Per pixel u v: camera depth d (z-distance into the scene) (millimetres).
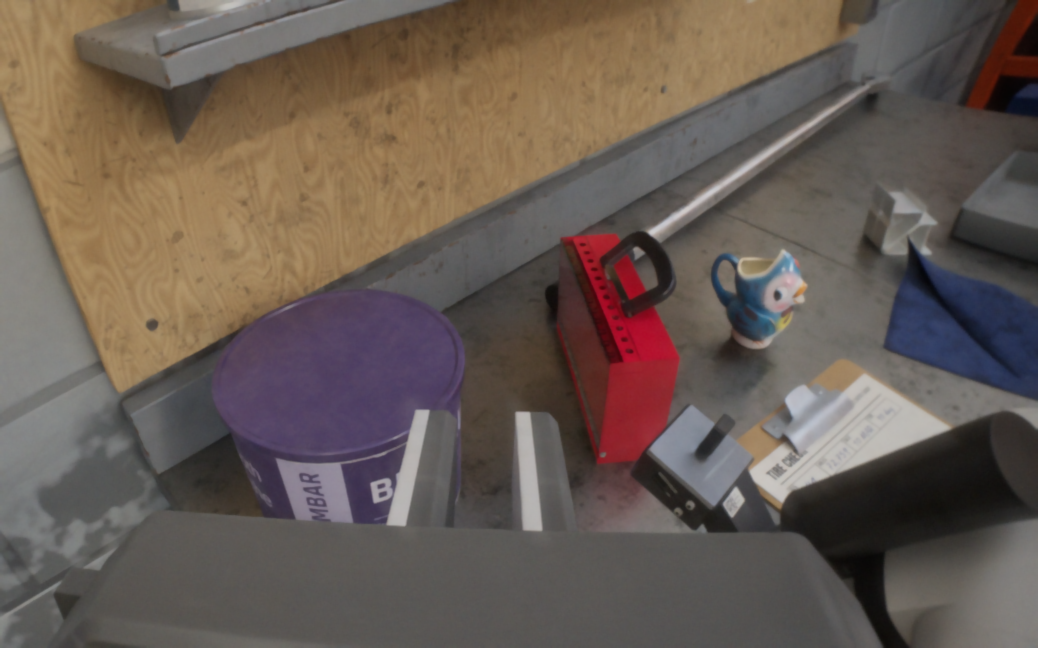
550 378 710
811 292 759
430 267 773
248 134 578
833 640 68
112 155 517
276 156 605
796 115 1162
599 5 750
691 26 875
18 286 541
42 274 550
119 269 566
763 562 81
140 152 529
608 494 590
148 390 652
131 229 556
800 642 69
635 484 593
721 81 983
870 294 742
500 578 84
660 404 570
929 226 764
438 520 116
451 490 136
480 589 83
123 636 81
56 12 438
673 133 948
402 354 548
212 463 683
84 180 512
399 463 503
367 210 694
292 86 580
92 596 91
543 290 826
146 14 454
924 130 1076
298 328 592
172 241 584
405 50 629
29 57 443
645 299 570
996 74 1979
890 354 662
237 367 563
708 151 1032
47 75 457
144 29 409
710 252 845
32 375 584
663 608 77
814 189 944
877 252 804
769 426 610
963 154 991
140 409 633
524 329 775
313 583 86
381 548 91
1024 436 183
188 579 88
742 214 908
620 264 647
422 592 83
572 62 768
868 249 812
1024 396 587
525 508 116
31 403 597
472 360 747
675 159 981
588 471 613
